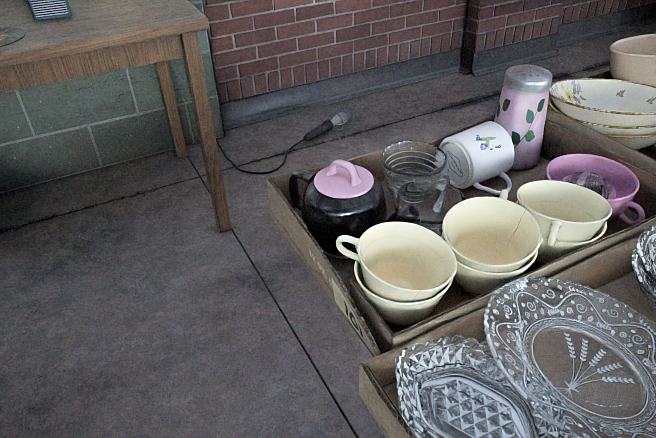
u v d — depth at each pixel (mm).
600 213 604
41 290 1771
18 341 1603
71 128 2223
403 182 781
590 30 3453
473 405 492
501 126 745
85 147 2288
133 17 1546
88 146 2292
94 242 1960
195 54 1593
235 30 2416
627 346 539
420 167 808
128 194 2198
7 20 1557
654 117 743
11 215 2106
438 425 477
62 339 1604
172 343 1581
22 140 2161
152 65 2235
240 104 2613
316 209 610
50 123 2172
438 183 776
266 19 2455
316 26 2590
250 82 2584
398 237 579
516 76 731
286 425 1362
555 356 532
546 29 3143
